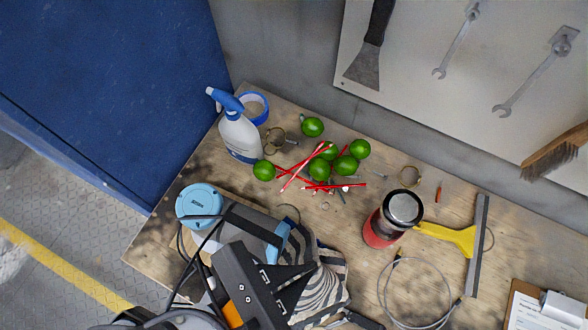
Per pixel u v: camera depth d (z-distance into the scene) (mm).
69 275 1685
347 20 626
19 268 1700
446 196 894
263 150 952
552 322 773
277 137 967
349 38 661
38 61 502
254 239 647
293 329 764
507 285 809
